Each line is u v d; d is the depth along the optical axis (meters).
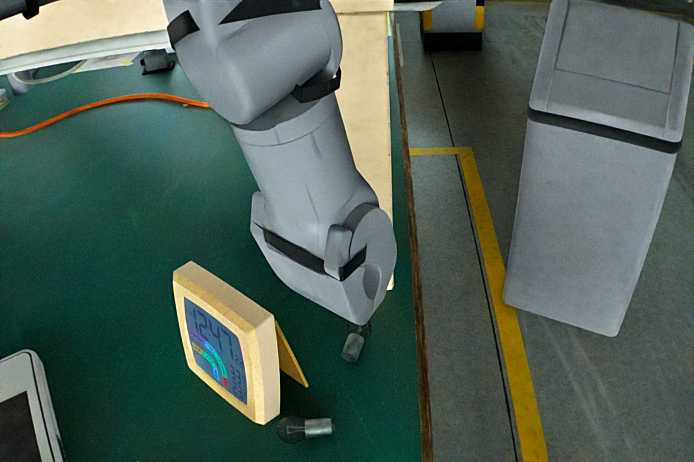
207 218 0.695
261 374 0.407
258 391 0.417
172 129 0.917
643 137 1.049
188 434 0.444
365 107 0.439
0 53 0.413
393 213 0.674
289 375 0.489
